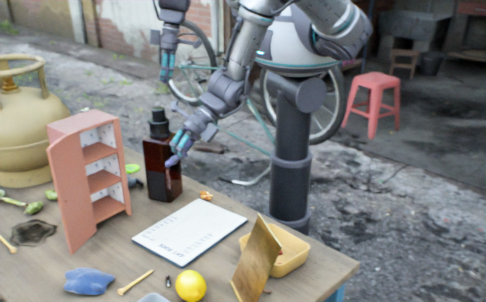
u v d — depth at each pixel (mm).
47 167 1205
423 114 4296
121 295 837
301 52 1013
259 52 1056
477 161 3429
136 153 1367
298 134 1196
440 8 5869
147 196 1146
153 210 1089
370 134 3794
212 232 993
